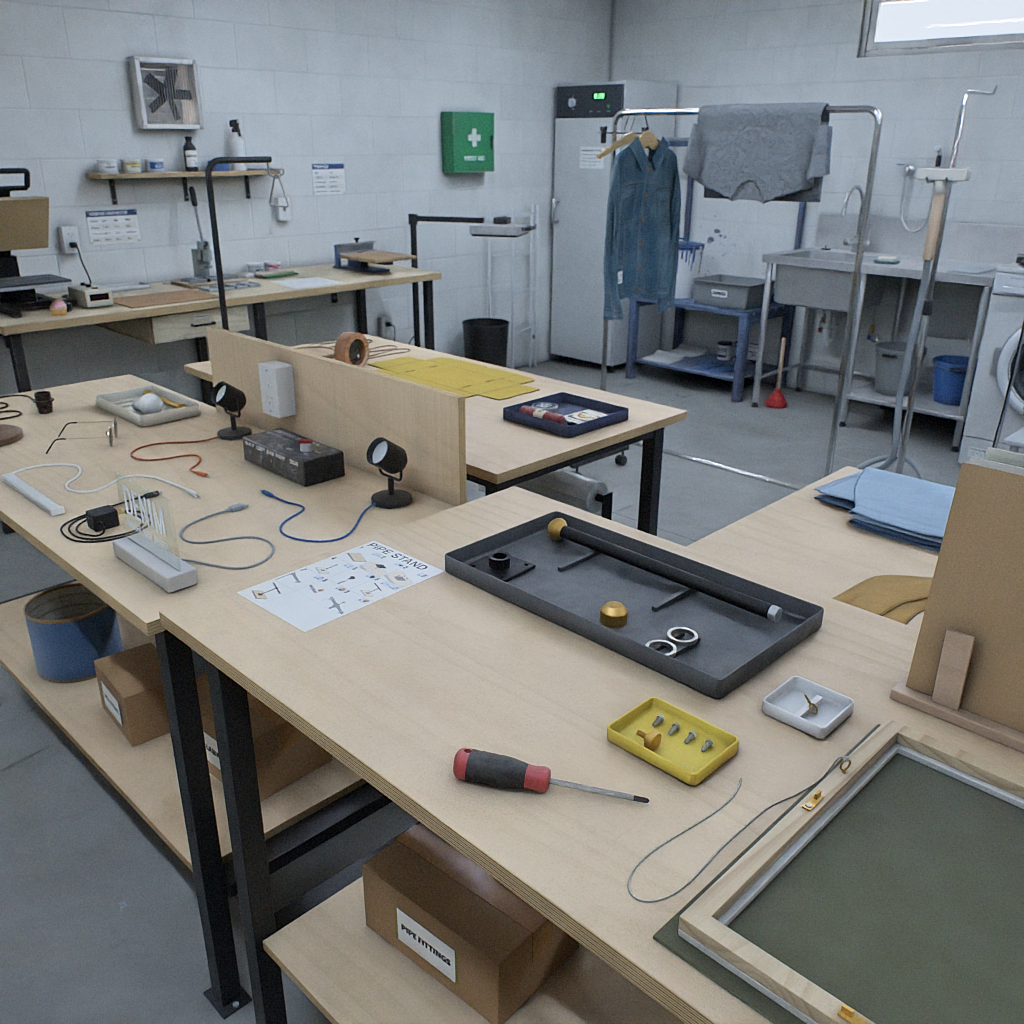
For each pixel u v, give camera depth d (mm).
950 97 4951
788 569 1624
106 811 2237
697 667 1166
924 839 881
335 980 1440
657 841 882
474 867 1486
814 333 5858
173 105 4337
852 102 5317
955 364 4867
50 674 2211
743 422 5321
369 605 1322
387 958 1479
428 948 1423
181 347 4733
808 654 1203
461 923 1382
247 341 2178
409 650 1207
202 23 4370
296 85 4792
